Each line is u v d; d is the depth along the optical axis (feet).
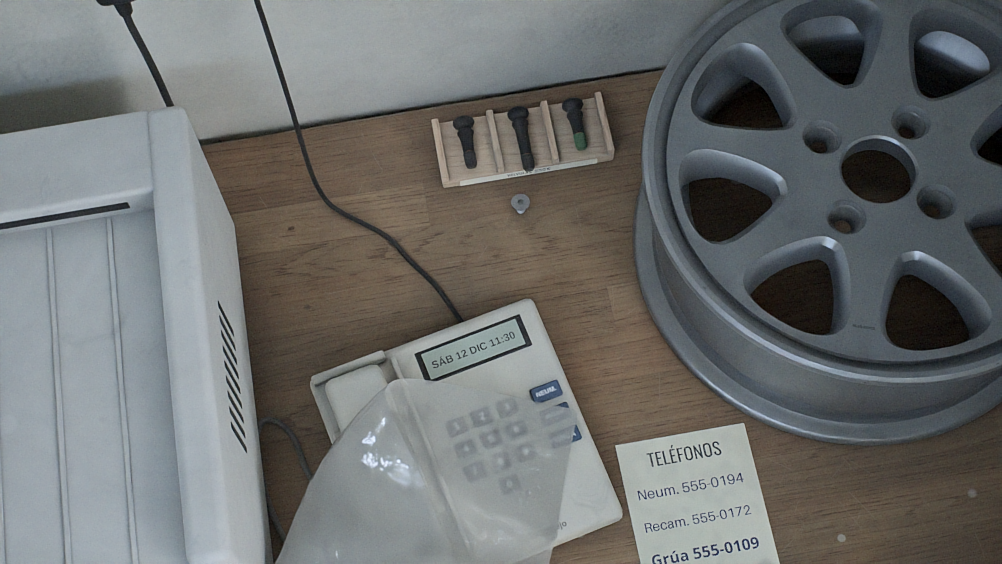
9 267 3.671
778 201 3.849
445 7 4.117
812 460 4.027
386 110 4.547
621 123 4.464
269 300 4.261
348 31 4.141
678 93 3.969
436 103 4.560
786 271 4.254
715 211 4.337
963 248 3.766
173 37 4.025
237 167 4.439
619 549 3.943
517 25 4.256
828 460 4.026
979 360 3.633
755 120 4.456
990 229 4.290
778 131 3.921
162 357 3.564
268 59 4.196
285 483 4.041
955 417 4.026
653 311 4.181
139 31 3.975
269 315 4.243
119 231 3.703
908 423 4.020
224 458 3.408
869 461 4.022
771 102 4.479
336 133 4.477
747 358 3.947
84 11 3.857
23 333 3.599
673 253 3.748
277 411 4.125
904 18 4.034
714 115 4.467
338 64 4.278
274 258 4.315
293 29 4.087
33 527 3.403
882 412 3.949
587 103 4.450
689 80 3.968
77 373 3.553
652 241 4.253
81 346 3.581
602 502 3.915
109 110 4.288
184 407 3.407
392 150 4.448
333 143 4.463
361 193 4.392
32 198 3.644
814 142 3.996
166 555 3.369
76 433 3.492
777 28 4.032
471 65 4.403
